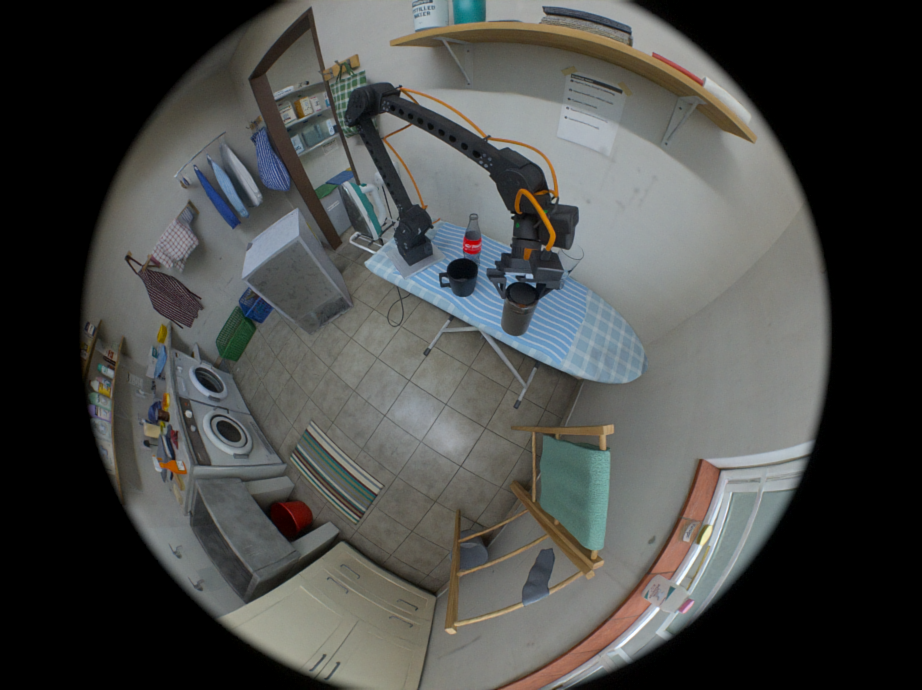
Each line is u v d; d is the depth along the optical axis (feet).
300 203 4.885
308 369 4.859
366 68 0.987
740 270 0.691
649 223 1.285
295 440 4.052
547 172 1.569
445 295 2.179
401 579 2.539
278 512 2.696
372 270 2.415
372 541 3.060
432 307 5.484
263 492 2.453
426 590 2.416
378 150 1.263
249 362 4.957
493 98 1.116
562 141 1.211
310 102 3.065
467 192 2.307
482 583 1.868
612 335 1.937
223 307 4.560
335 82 1.077
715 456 0.561
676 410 1.301
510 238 2.595
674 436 1.155
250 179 2.728
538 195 1.001
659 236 1.295
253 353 5.088
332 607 0.885
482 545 2.554
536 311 2.074
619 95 0.542
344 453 3.990
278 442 3.982
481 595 1.567
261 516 1.747
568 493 1.435
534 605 0.851
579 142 1.123
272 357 5.019
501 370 4.747
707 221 0.776
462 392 4.575
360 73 0.980
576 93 0.739
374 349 5.053
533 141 1.358
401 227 1.835
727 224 0.602
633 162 0.962
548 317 2.042
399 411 4.428
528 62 0.655
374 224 2.450
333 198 5.767
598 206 1.539
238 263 4.546
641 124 0.637
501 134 1.442
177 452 1.077
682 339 1.616
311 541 2.196
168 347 2.025
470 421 4.306
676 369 1.562
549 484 1.874
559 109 0.953
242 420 3.601
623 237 1.606
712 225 0.752
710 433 0.730
